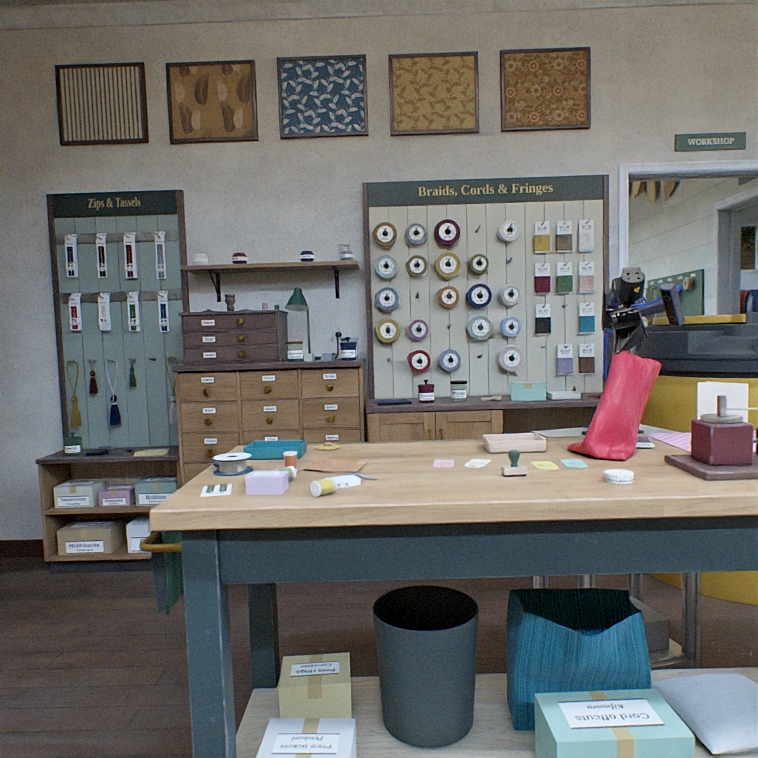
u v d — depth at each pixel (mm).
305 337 3462
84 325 3425
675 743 1257
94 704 2089
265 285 3443
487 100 3357
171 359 3435
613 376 1532
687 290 4979
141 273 3401
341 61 3331
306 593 2940
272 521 1152
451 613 1678
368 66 3350
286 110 3352
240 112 3355
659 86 3343
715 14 3313
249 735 1553
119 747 1863
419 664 1453
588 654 1449
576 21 3322
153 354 3433
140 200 3367
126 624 2674
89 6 3274
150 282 3404
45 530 3237
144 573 3256
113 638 2551
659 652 2028
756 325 2733
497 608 2720
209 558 1209
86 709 2062
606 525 1209
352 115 3351
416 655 1451
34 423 3513
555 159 3377
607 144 3368
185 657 2381
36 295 3459
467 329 3345
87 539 3285
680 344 2787
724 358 2658
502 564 1217
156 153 3395
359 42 3341
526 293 3369
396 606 1682
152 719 1996
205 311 3209
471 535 1213
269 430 3128
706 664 2221
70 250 3348
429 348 3397
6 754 1847
